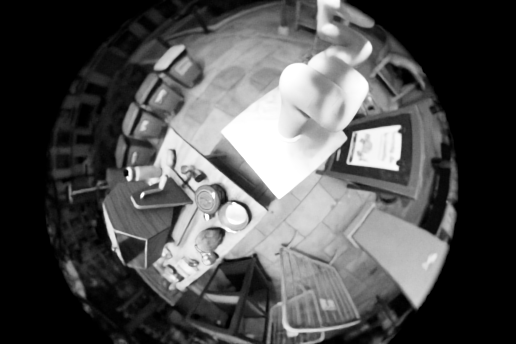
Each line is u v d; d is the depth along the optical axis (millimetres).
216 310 1772
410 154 161
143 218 246
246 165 1184
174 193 411
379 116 329
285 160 439
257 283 1196
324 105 132
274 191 466
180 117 1244
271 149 442
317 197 1095
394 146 259
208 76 1075
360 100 101
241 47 893
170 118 1279
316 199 1100
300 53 777
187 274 609
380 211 712
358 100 101
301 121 246
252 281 1203
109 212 149
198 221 504
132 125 750
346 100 107
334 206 1069
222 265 1235
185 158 467
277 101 401
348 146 651
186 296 1891
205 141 1227
